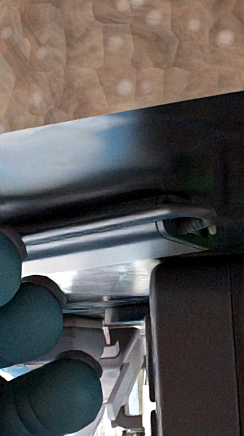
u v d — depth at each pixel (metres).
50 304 0.125
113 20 0.105
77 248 0.165
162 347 0.249
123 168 0.133
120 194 0.154
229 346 0.244
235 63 0.097
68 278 0.304
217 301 0.248
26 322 0.122
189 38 0.100
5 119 0.109
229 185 0.150
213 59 0.098
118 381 0.667
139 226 0.153
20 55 0.110
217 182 0.147
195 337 0.247
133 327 0.799
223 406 0.241
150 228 0.152
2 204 0.158
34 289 0.126
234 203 0.168
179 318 0.249
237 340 0.245
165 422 0.244
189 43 0.100
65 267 0.183
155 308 0.252
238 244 0.232
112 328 0.805
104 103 0.103
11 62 0.111
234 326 0.246
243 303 0.246
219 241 0.224
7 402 0.131
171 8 0.102
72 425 0.128
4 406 0.131
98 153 0.122
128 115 0.104
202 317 0.248
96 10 0.106
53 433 0.130
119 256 0.170
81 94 0.105
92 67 0.105
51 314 0.124
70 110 0.105
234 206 0.172
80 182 0.142
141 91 0.101
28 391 0.130
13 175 0.134
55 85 0.107
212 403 0.242
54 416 0.126
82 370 0.130
